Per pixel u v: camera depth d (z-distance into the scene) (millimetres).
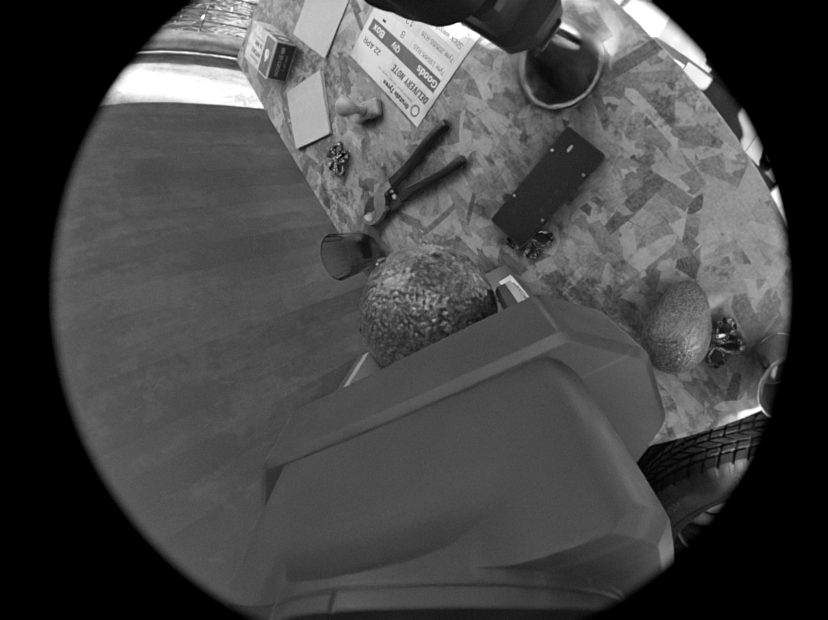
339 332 737
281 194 829
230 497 462
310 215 840
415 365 91
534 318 79
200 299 580
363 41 522
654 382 73
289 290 697
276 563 55
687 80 291
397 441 70
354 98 572
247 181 776
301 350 661
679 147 318
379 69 521
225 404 524
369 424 80
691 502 513
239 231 689
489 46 407
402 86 505
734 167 289
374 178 597
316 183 703
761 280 298
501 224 439
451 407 71
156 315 517
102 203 535
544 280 458
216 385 532
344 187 653
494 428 59
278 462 86
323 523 59
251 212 736
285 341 649
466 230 511
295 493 72
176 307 545
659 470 612
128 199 573
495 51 405
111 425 406
